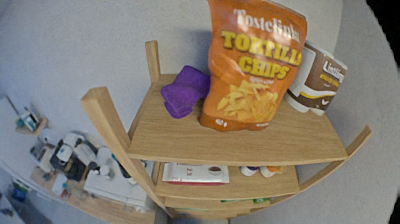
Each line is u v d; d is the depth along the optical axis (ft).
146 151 0.810
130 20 1.070
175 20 1.065
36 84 1.741
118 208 2.839
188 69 1.214
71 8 0.809
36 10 0.584
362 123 0.408
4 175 3.381
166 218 4.678
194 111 1.035
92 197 2.832
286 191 1.392
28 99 2.112
